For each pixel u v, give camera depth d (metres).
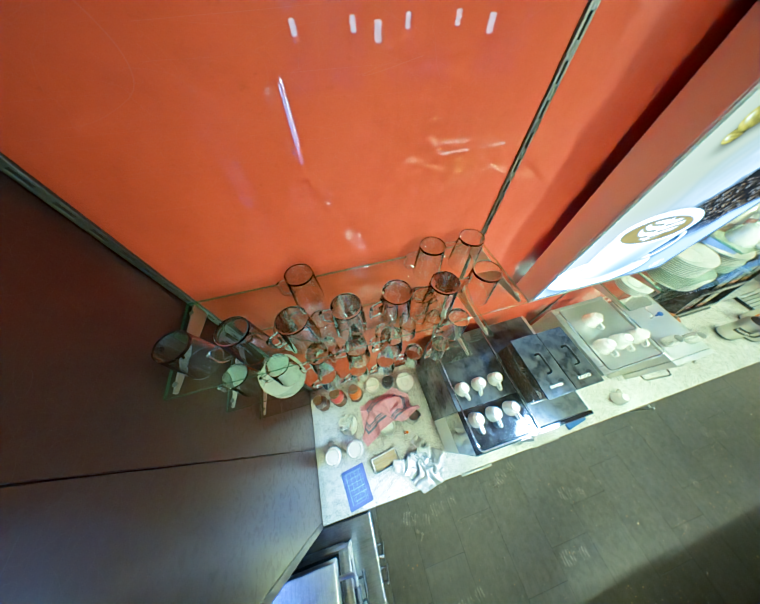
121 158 0.313
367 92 0.328
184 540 0.413
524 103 0.400
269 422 0.848
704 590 1.578
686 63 0.421
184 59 0.259
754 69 0.339
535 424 0.936
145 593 0.335
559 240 0.692
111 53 0.243
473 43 0.316
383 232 0.556
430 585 1.608
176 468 0.432
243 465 0.634
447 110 0.376
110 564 0.304
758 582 1.595
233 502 0.561
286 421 1.010
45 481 0.270
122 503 0.333
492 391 1.010
